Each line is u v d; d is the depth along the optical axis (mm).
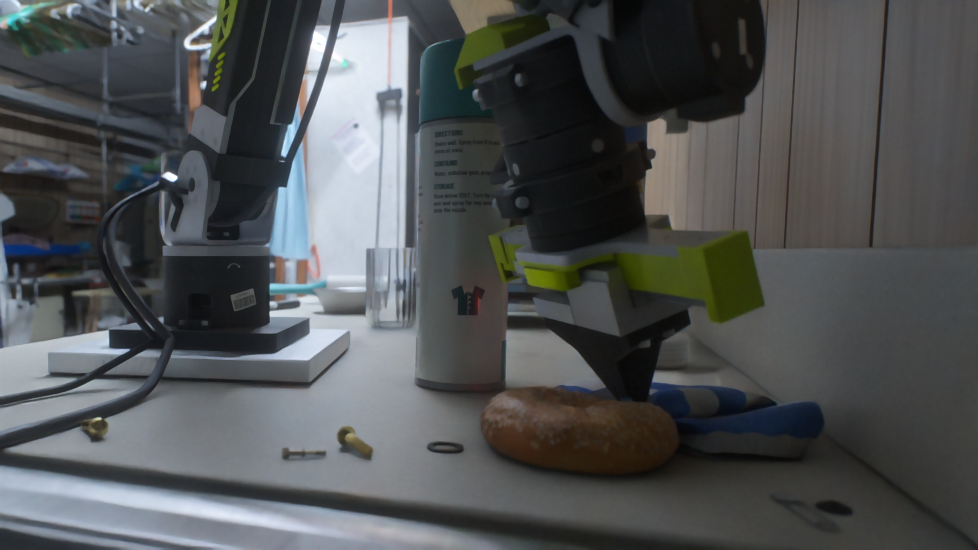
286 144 2551
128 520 211
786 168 562
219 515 214
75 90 3923
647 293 337
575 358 661
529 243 418
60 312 5914
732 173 762
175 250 605
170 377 548
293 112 588
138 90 6759
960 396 250
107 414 432
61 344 753
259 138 588
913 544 243
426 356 515
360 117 3099
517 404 341
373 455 347
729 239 285
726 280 287
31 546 210
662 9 281
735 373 582
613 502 283
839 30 455
